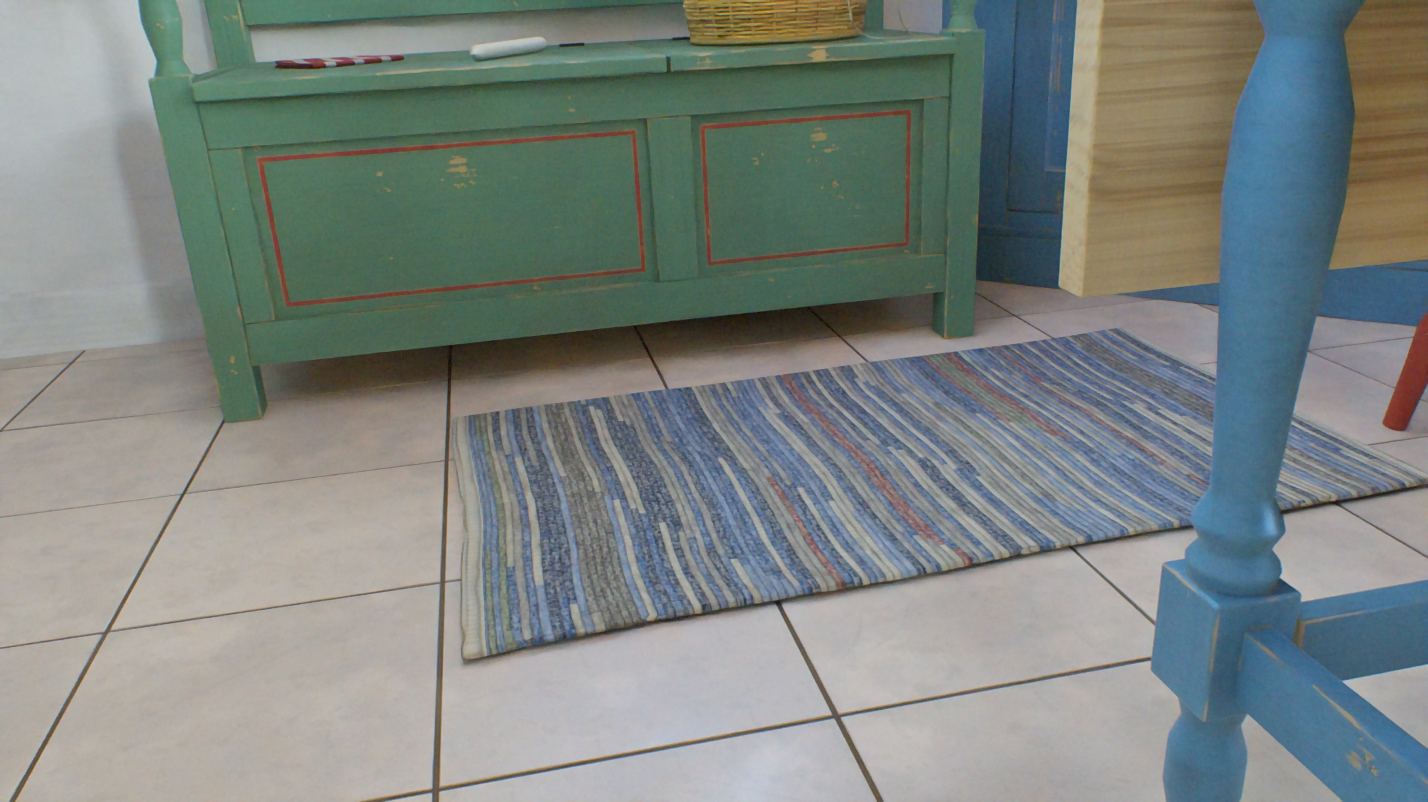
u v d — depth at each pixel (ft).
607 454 4.310
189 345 6.016
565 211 4.926
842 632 3.109
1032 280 6.349
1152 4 1.879
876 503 3.805
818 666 2.961
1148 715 2.708
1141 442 4.190
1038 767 2.550
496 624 3.164
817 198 5.168
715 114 4.928
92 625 3.324
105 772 2.681
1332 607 2.110
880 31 5.742
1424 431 4.220
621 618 3.161
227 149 4.502
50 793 2.618
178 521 3.968
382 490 4.139
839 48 4.833
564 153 4.839
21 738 2.822
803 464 4.139
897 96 5.053
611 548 3.581
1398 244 2.161
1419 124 2.079
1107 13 1.866
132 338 6.046
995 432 4.343
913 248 5.364
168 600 3.444
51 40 5.524
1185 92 1.948
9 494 4.258
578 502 3.918
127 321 6.010
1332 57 1.721
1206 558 2.075
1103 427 4.342
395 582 3.485
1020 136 6.152
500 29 5.976
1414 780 1.684
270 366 5.605
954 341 5.492
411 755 2.689
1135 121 1.946
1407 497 3.719
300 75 4.493
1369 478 3.790
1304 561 3.359
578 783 2.569
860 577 3.317
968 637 3.058
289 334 4.808
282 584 3.506
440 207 4.799
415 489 4.134
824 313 6.049
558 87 4.707
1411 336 5.265
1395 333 5.308
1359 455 3.969
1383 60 2.015
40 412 5.114
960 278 5.424
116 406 5.145
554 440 4.465
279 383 5.351
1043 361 5.086
